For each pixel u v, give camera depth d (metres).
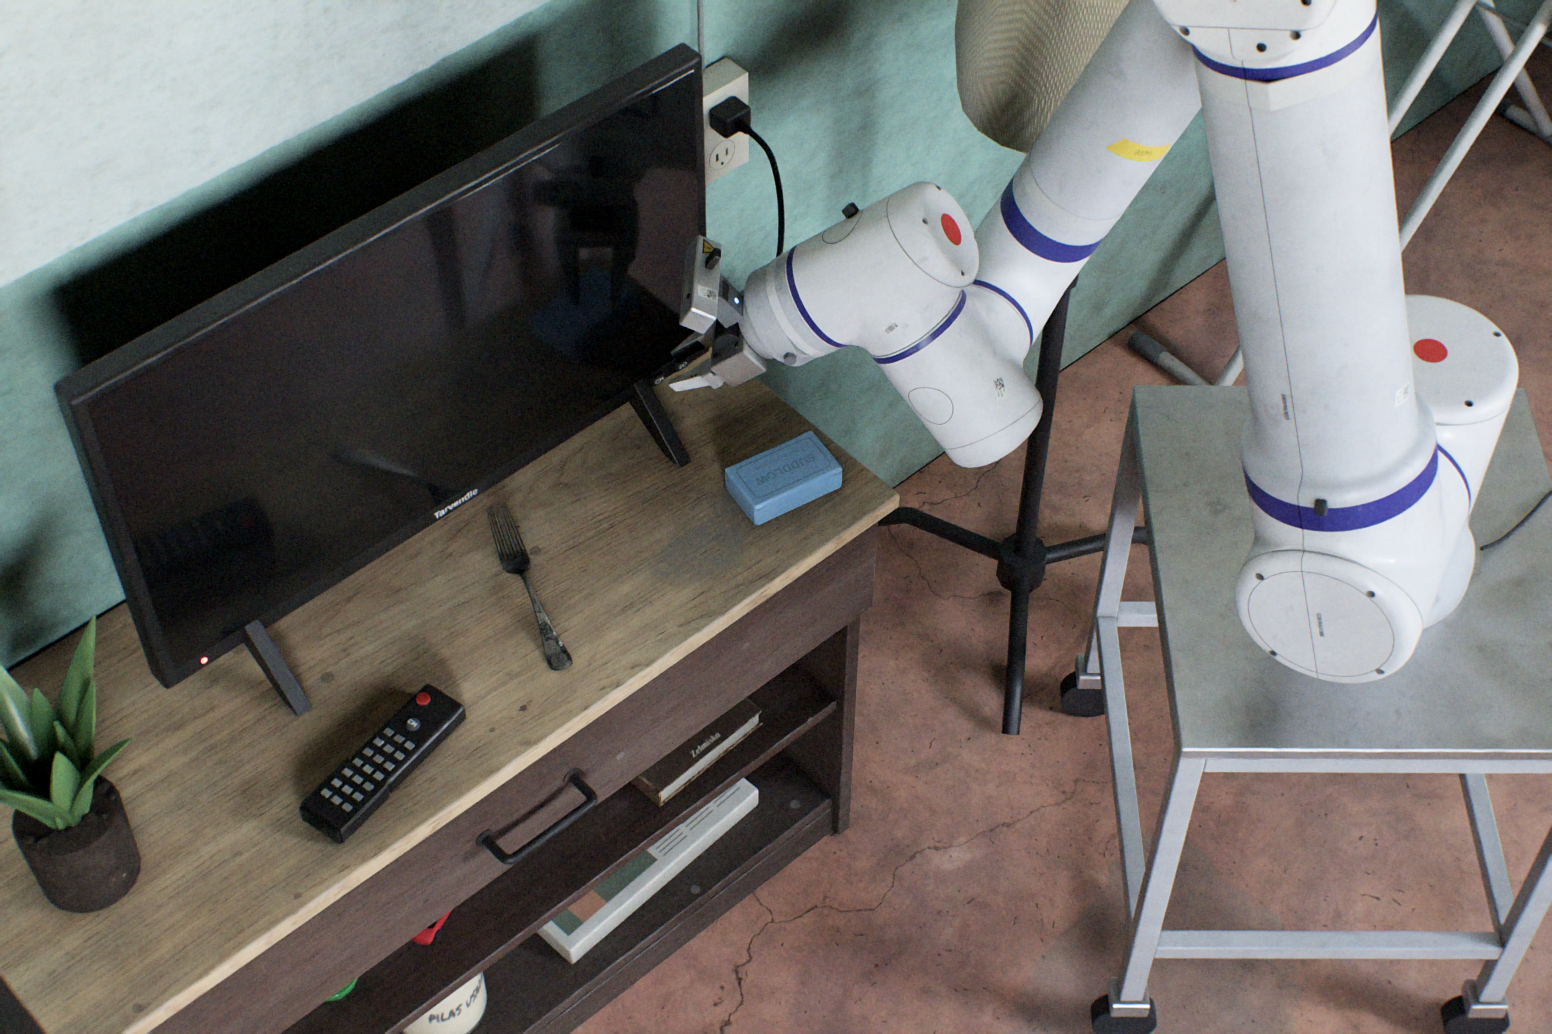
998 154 2.701
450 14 1.944
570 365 2.089
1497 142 3.482
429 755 1.982
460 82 2.000
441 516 2.090
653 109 1.955
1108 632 2.609
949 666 2.825
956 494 3.007
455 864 2.041
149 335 1.732
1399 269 1.737
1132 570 2.928
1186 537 2.230
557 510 2.164
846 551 2.209
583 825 2.362
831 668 2.439
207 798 1.950
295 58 1.849
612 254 2.035
